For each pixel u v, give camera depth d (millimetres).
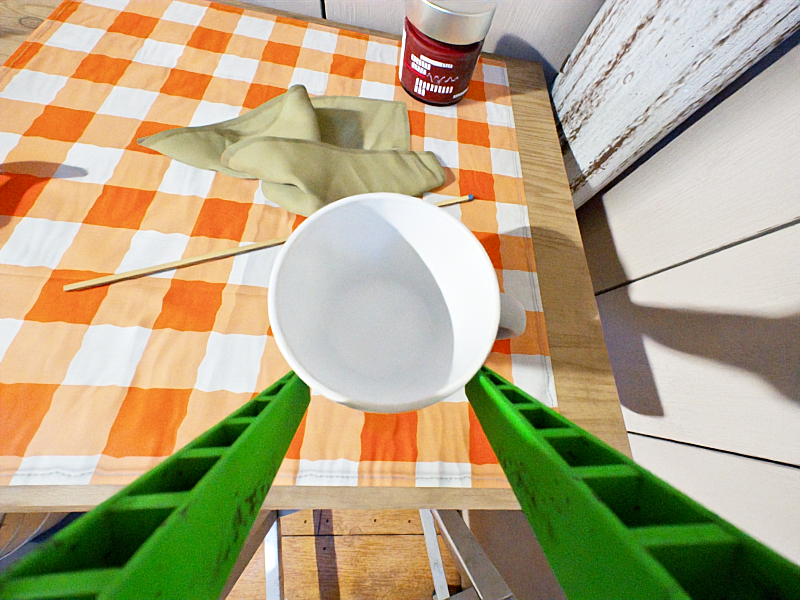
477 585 270
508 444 69
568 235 217
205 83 220
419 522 741
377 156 202
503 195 222
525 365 171
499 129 251
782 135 206
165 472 51
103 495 122
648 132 253
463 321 120
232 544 53
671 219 277
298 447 138
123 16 235
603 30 234
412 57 217
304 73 241
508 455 69
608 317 338
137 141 184
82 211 167
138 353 144
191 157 184
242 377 146
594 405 169
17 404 129
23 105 189
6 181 168
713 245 241
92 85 204
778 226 205
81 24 224
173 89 213
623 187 335
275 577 564
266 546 580
